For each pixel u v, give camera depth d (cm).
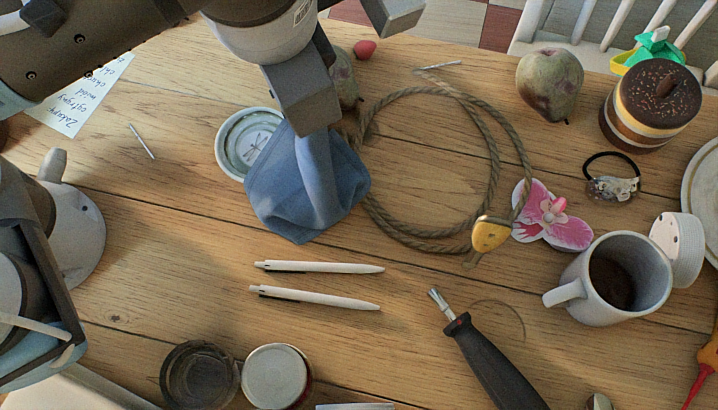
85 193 73.7
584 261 60.2
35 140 76.0
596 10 137.9
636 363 66.1
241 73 78.4
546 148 74.2
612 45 147.6
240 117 74.3
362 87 77.4
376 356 66.9
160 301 69.3
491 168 73.6
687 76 68.5
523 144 74.5
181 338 68.0
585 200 72.1
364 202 71.7
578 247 68.5
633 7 134.3
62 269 68.1
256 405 58.1
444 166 73.8
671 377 65.6
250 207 72.7
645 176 72.9
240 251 71.0
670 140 74.2
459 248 69.7
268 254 70.8
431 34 166.6
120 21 25.2
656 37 83.1
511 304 68.4
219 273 70.2
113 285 70.0
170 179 74.0
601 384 65.5
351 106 74.2
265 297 68.8
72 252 66.6
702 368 64.1
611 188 69.6
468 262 65.4
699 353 64.7
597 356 66.4
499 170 72.9
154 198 73.3
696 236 62.5
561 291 60.5
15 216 54.2
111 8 24.7
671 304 68.0
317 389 66.0
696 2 128.6
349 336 67.7
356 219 71.9
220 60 79.1
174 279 70.1
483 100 76.5
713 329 65.9
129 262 70.8
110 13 24.8
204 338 67.9
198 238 71.6
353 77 73.7
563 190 72.5
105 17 24.8
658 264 61.2
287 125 73.2
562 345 66.9
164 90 77.9
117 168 74.6
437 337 67.4
